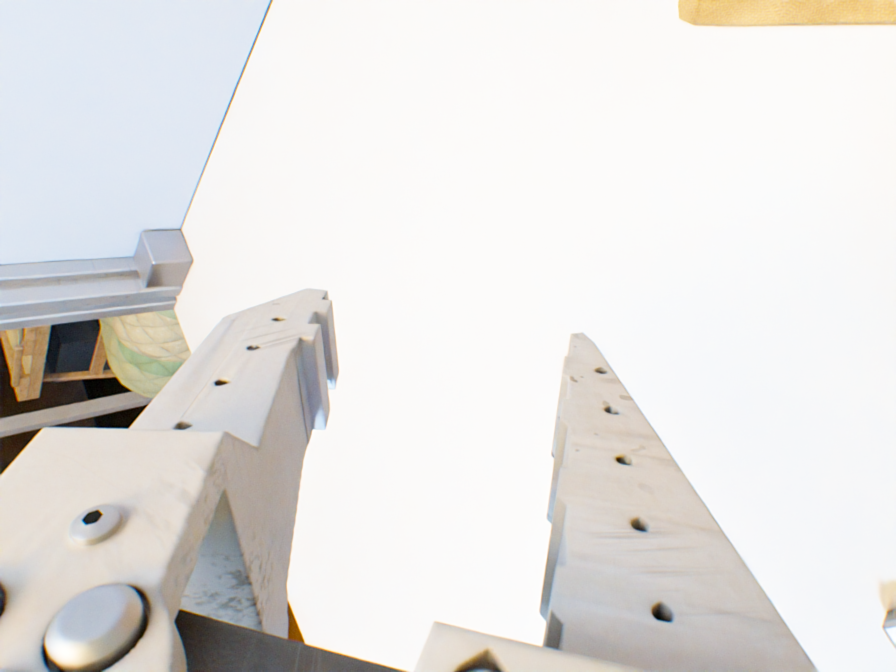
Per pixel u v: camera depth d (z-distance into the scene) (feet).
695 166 0.689
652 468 0.216
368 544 1.288
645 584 0.169
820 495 0.642
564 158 0.812
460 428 1.032
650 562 0.177
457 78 0.927
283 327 0.305
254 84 1.360
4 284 1.540
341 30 1.111
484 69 0.887
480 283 0.953
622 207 0.762
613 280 0.785
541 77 0.819
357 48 1.086
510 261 0.903
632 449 0.226
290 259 1.351
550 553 0.216
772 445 0.671
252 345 0.287
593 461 0.219
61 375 4.802
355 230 1.165
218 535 0.183
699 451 0.734
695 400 0.729
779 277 0.642
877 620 0.617
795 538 0.666
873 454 0.601
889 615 0.594
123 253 1.743
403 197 1.053
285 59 1.256
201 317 1.752
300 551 1.517
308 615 1.538
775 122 0.623
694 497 0.203
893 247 0.566
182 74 1.316
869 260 0.581
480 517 1.028
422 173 1.011
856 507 0.618
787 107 0.613
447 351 1.029
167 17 1.184
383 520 1.235
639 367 0.776
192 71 1.322
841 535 0.632
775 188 0.633
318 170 1.226
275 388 0.250
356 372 1.229
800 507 0.658
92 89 1.240
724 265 0.682
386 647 1.297
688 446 0.743
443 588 1.127
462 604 1.094
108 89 1.258
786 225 0.630
